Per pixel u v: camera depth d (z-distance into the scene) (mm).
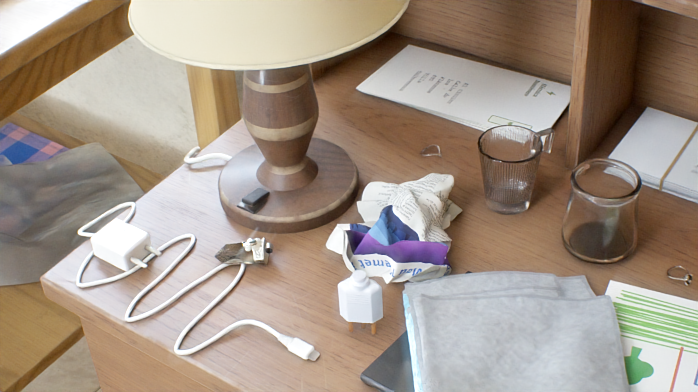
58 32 1104
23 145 1665
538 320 831
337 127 1099
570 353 792
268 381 827
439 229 920
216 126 1443
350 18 807
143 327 882
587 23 916
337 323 873
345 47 813
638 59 1068
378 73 1171
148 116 1676
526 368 796
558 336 817
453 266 920
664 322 831
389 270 903
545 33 1121
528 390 777
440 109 1103
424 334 811
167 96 1617
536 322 829
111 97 1711
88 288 924
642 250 921
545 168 1024
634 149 1018
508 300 843
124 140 1756
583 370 772
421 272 887
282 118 933
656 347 810
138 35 850
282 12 783
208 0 784
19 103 1142
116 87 1687
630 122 1078
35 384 1857
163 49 826
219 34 794
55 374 1874
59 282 932
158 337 872
